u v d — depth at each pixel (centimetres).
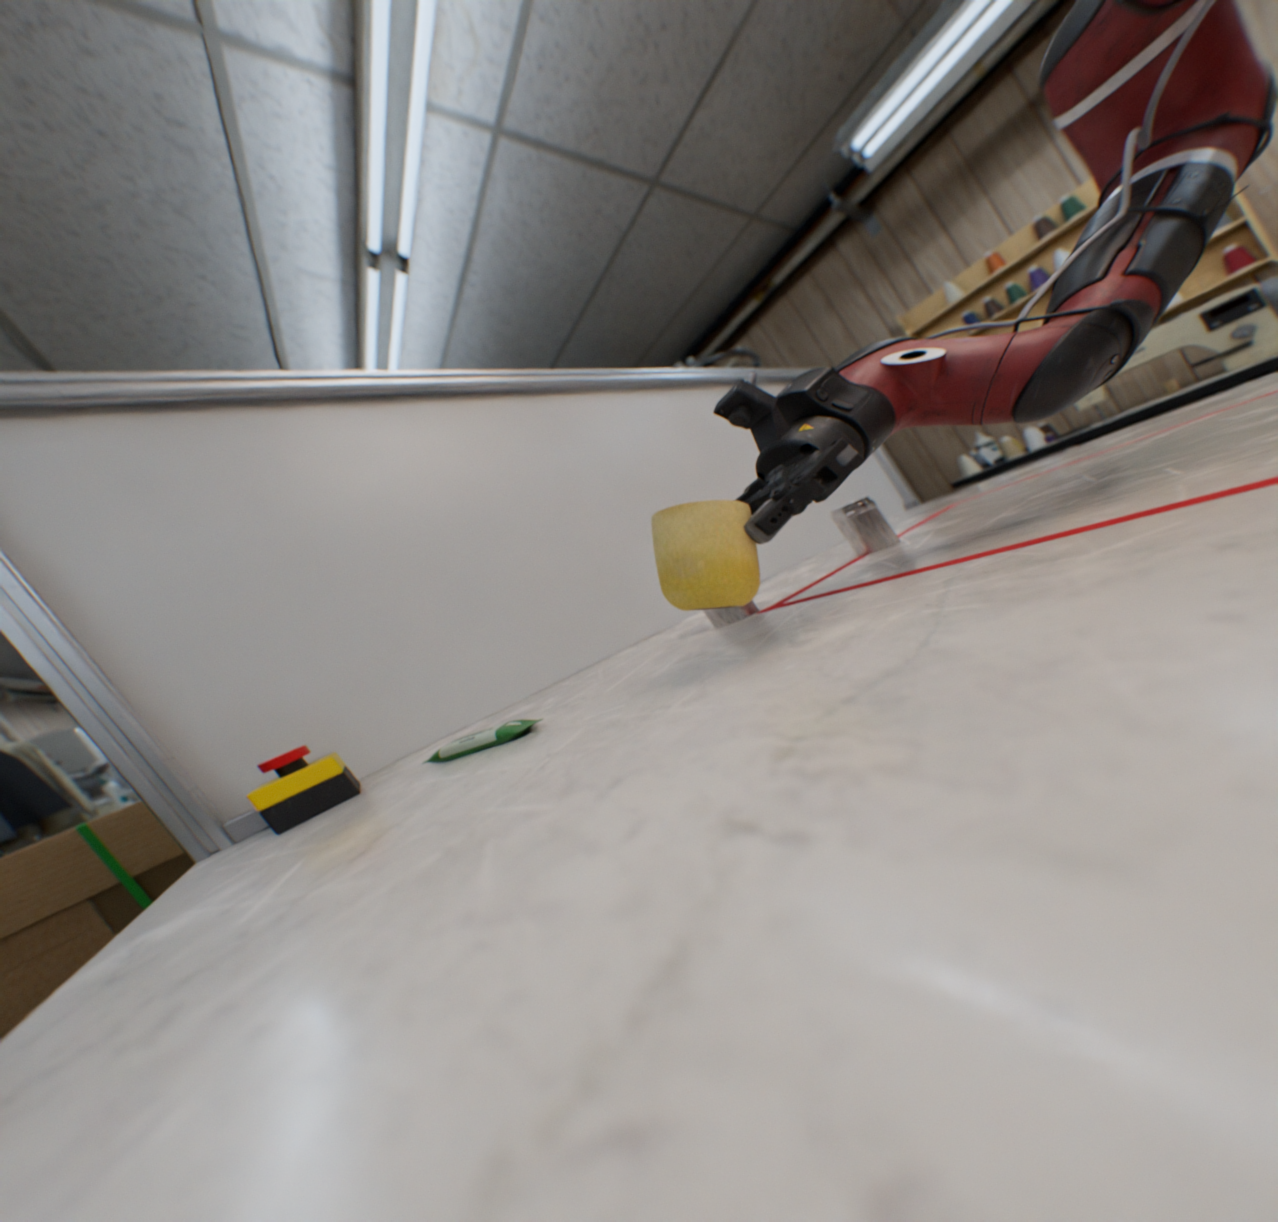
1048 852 8.1
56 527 45.4
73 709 40.3
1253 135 38.2
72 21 77.9
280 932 18.3
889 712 15.7
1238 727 9.0
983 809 9.6
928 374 36.2
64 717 402.5
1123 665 12.7
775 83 137.9
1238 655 11.2
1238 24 35.8
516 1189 6.3
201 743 45.9
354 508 60.5
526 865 15.4
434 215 135.2
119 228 108.0
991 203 175.9
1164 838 7.5
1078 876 7.4
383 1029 10.5
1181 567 17.6
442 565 64.2
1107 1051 5.3
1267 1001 5.1
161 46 84.3
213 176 105.7
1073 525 31.9
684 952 9.1
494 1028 9.2
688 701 27.6
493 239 150.8
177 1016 15.0
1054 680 13.4
